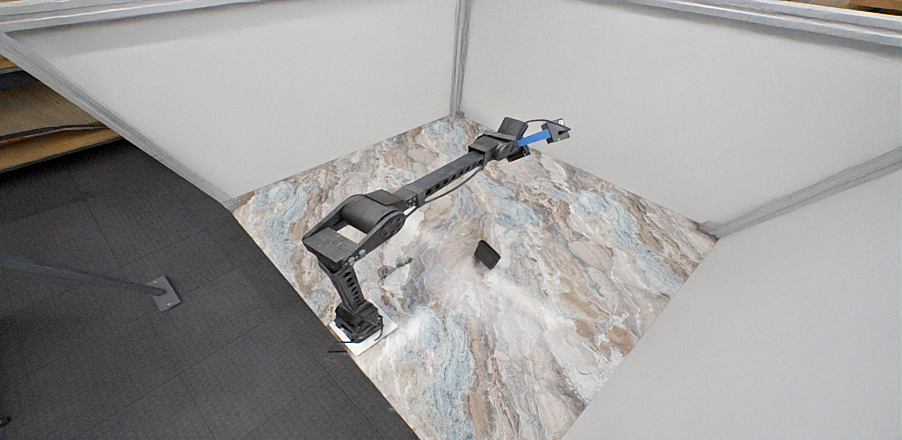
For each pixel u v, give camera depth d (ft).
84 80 2.042
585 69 3.053
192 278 5.257
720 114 2.540
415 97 4.206
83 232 5.938
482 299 2.720
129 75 2.164
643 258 3.057
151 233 5.942
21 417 3.835
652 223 3.393
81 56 1.949
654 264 3.008
